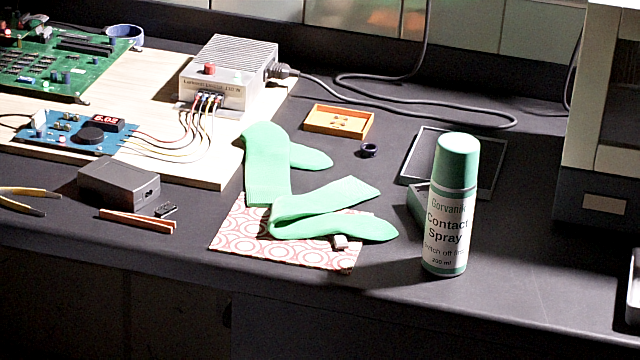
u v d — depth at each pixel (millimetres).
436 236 1503
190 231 1583
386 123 1866
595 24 1505
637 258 1557
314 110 1871
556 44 1923
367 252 1565
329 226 1578
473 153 1453
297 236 1572
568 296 1507
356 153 1782
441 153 1458
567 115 1923
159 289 2333
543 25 1915
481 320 1467
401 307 1487
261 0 2013
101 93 1871
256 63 1911
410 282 1514
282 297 1523
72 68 1905
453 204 1476
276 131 1771
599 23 1503
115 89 1885
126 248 1550
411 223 1629
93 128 1740
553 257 1579
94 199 1636
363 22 1986
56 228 1572
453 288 1508
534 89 1958
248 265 1525
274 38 2030
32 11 2120
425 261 1530
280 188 1670
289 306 1551
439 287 1508
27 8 2120
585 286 1527
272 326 1571
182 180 1678
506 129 1872
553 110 1935
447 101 1941
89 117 1786
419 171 1727
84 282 2370
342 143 1805
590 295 1511
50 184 1662
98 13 2090
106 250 1558
